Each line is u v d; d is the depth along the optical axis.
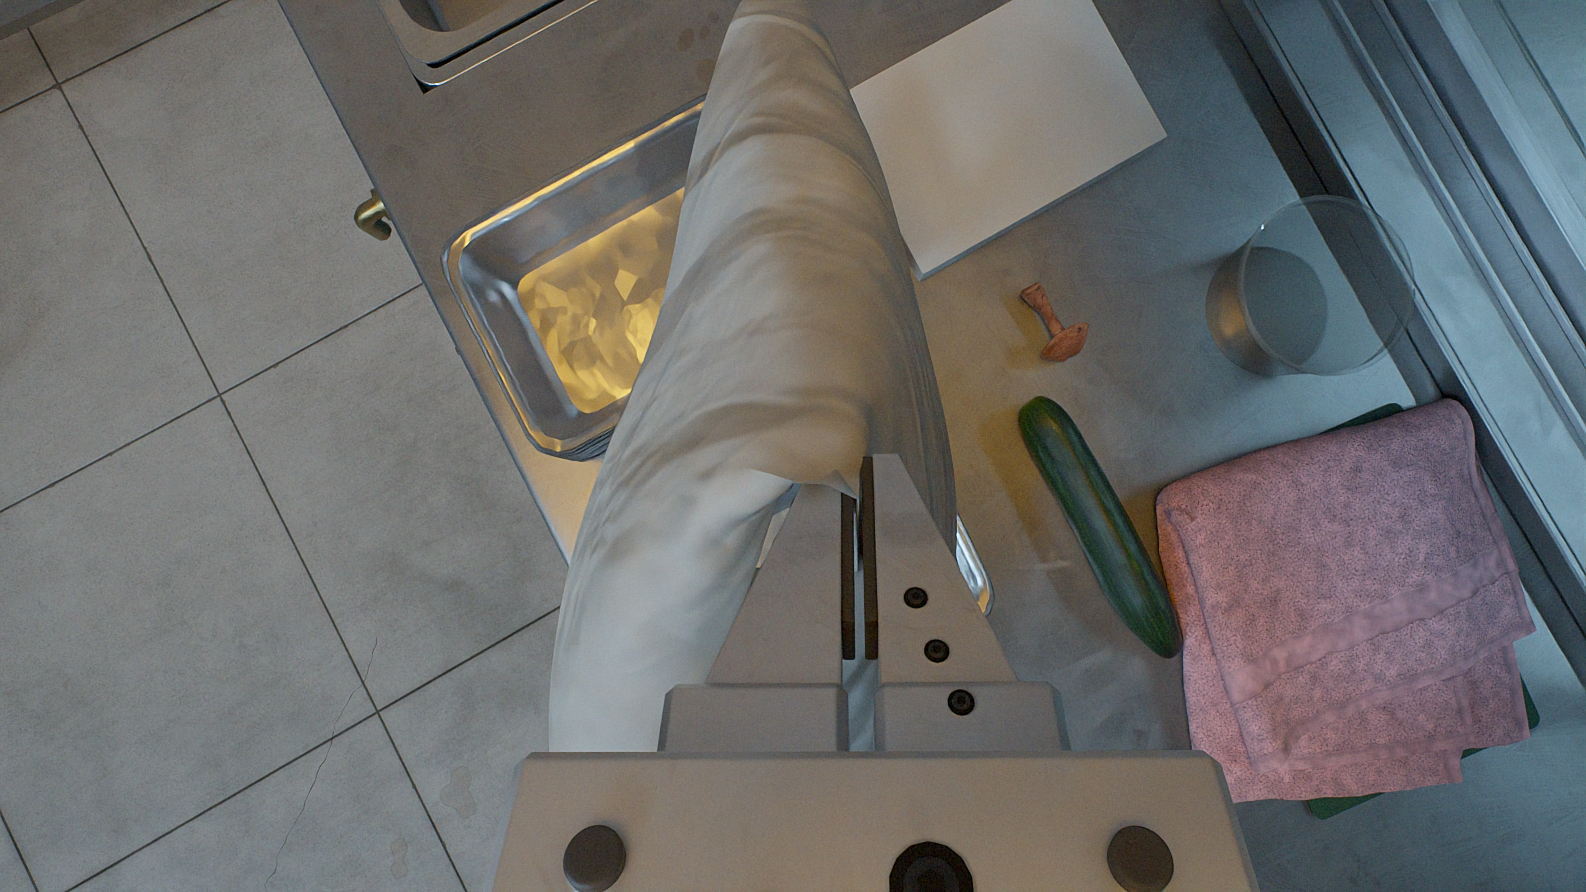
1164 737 0.615
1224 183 0.640
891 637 0.124
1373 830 0.614
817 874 0.086
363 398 1.511
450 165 0.628
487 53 0.633
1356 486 0.591
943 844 0.087
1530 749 0.620
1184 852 0.085
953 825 0.088
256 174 1.531
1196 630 0.599
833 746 0.111
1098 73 0.621
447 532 1.501
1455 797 0.617
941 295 0.630
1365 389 0.633
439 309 0.622
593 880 0.084
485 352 0.507
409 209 0.625
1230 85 0.644
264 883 1.460
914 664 0.121
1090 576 0.620
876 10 0.642
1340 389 0.632
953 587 0.129
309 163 1.534
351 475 1.503
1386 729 0.595
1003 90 0.619
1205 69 0.645
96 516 1.490
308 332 1.516
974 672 0.120
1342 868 0.612
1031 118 0.618
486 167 0.628
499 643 1.491
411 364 1.517
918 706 0.114
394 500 1.502
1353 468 0.592
